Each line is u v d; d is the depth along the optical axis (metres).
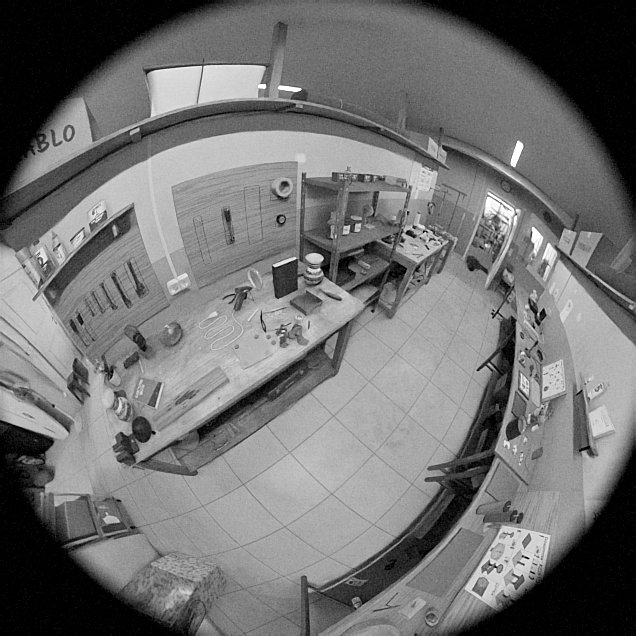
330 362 1.762
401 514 0.935
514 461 0.458
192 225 0.763
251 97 0.354
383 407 1.622
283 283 1.107
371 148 1.137
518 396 0.753
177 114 0.211
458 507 0.729
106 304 0.567
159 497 0.751
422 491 1.063
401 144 1.263
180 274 0.882
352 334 2.156
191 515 0.754
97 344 0.577
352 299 1.199
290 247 1.333
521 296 1.661
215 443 1.176
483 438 1.099
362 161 1.196
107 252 0.455
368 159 1.213
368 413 1.584
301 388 1.560
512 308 2.893
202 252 0.899
